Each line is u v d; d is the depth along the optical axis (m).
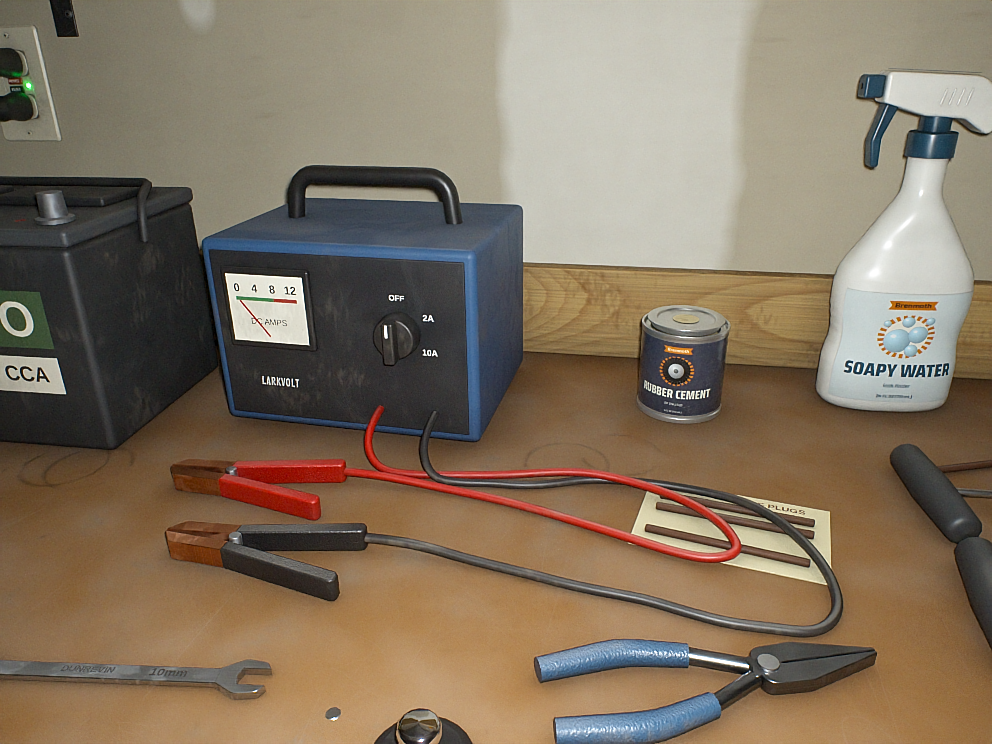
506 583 0.452
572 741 0.340
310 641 0.411
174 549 0.472
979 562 0.428
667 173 0.705
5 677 0.387
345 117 0.744
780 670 0.372
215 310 0.604
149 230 0.631
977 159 0.650
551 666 0.376
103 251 0.576
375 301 0.564
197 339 0.713
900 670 0.385
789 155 0.679
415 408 0.593
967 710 0.361
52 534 0.504
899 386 0.632
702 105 0.677
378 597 0.442
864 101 0.650
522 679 0.384
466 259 0.535
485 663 0.394
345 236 0.578
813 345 0.721
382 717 0.364
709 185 0.702
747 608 0.428
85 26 0.760
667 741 0.349
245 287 0.582
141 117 0.787
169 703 0.373
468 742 0.343
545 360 0.762
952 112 0.561
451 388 0.578
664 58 0.668
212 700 0.375
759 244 0.714
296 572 0.441
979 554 0.434
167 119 0.782
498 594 0.443
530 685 0.380
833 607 0.420
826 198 0.687
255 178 0.788
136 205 0.613
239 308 0.591
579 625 0.418
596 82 0.686
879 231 0.603
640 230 0.731
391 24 0.702
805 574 0.453
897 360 0.624
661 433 0.618
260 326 0.593
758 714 0.361
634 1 0.655
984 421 0.628
